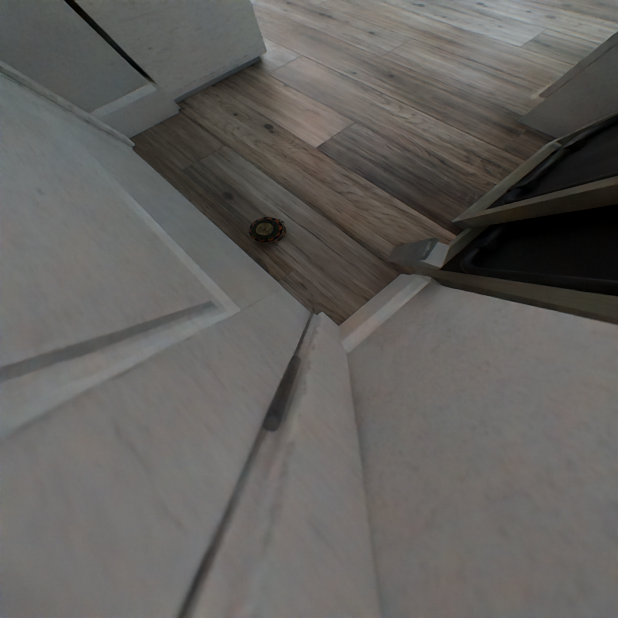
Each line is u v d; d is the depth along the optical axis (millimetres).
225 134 563
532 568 63
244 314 213
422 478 102
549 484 75
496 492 82
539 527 69
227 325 177
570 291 158
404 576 79
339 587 71
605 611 52
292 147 533
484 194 453
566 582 58
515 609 60
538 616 57
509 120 521
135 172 386
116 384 89
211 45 547
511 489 80
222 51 574
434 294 264
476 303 192
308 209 466
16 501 54
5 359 74
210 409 107
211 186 505
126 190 282
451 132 519
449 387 135
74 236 147
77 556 53
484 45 630
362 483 114
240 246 444
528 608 59
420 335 207
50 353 84
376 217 449
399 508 98
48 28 366
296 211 466
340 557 78
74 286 115
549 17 659
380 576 83
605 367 92
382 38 672
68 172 219
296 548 72
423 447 114
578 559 60
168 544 64
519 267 245
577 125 451
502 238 330
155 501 69
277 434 119
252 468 96
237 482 94
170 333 138
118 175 311
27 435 63
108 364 99
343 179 489
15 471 57
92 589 51
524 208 280
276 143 541
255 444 113
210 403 110
